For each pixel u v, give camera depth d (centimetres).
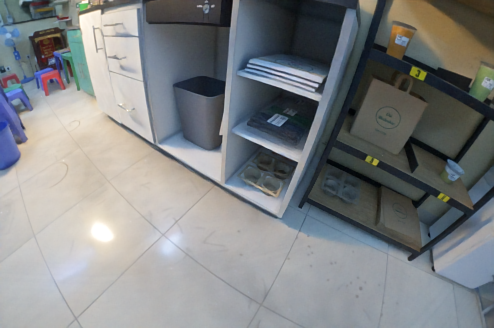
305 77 50.9
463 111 58.0
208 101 85.7
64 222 68.7
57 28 220.6
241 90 67.7
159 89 91.1
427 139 74.7
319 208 90.4
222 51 112.0
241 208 93.8
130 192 90.8
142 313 50.6
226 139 74.1
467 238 54.7
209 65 115.8
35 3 204.9
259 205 85.1
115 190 89.8
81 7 110.1
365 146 68.4
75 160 100.6
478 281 50.9
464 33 44.0
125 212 81.3
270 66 54.4
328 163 113.7
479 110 34.6
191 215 86.8
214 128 98.9
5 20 245.6
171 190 96.4
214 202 94.6
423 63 59.8
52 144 108.1
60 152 103.4
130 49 75.3
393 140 65.1
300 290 65.0
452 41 48.6
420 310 54.2
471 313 47.8
